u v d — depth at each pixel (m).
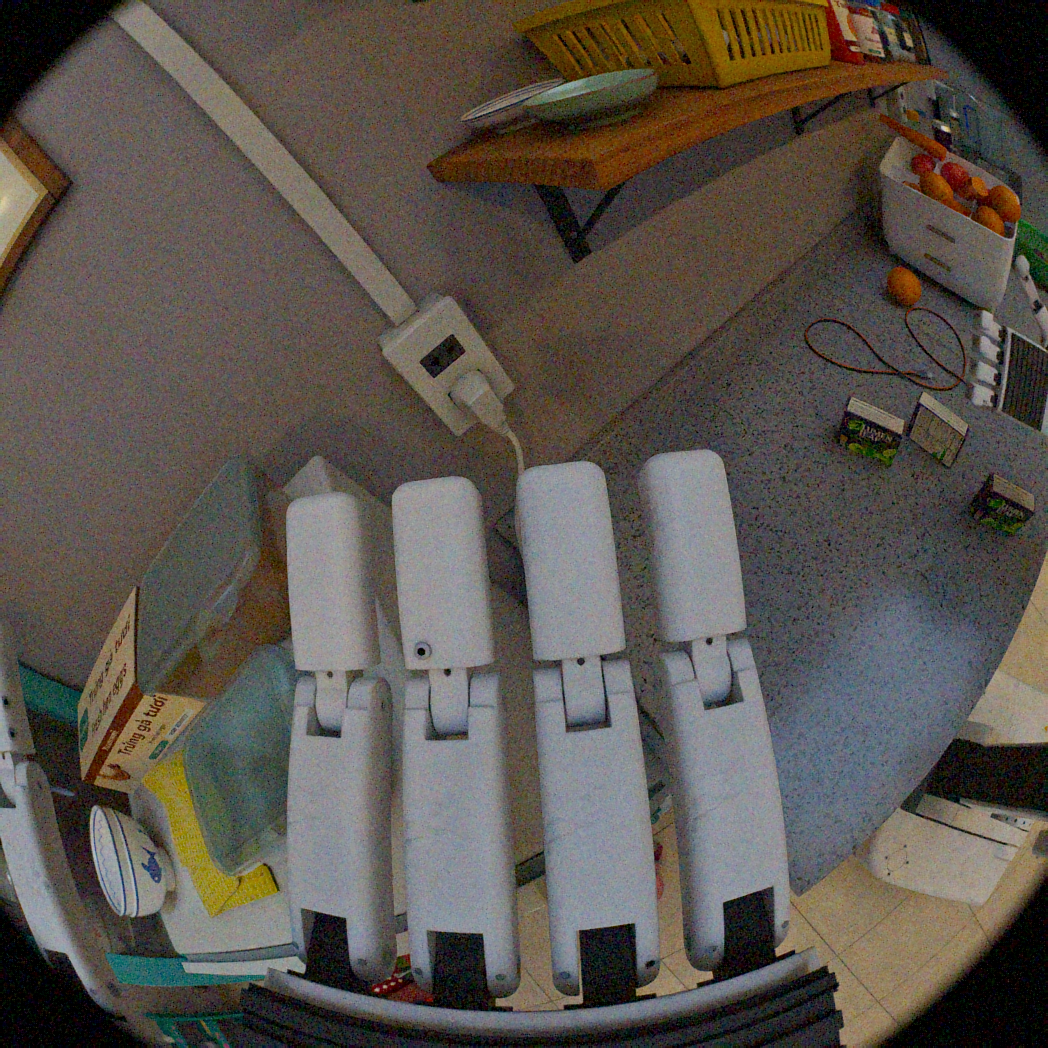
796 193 0.472
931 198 0.327
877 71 0.132
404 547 0.067
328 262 0.297
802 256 0.569
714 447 0.568
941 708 0.283
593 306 0.457
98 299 0.197
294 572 0.068
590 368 0.514
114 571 0.331
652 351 0.547
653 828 0.997
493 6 0.181
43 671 0.309
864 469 0.450
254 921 0.169
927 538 0.372
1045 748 0.170
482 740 0.058
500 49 0.220
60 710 0.302
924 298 0.478
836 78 0.139
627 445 0.610
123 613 0.282
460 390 0.377
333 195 0.261
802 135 0.393
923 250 0.430
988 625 0.282
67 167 0.105
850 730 0.338
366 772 0.057
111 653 0.269
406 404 0.423
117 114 0.105
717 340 0.571
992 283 0.320
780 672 0.408
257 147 0.194
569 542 0.065
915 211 0.384
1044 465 0.275
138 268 0.207
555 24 0.170
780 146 0.398
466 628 0.064
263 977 0.241
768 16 0.105
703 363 0.584
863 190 0.535
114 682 0.245
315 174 0.242
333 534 0.068
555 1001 0.757
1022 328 0.333
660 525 0.066
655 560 0.067
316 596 0.066
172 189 0.184
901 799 0.263
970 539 0.334
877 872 0.428
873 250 0.569
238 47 0.125
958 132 0.347
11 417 0.183
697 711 0.056
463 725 0.063
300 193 0.237
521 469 0.467
